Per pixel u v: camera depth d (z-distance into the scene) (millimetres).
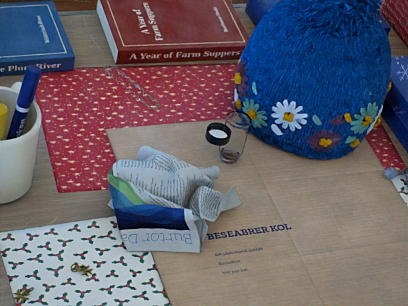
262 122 1127
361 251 1061
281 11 1104
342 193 1120
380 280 1036
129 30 1238
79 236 1013
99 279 978
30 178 1030
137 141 1123
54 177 1066
